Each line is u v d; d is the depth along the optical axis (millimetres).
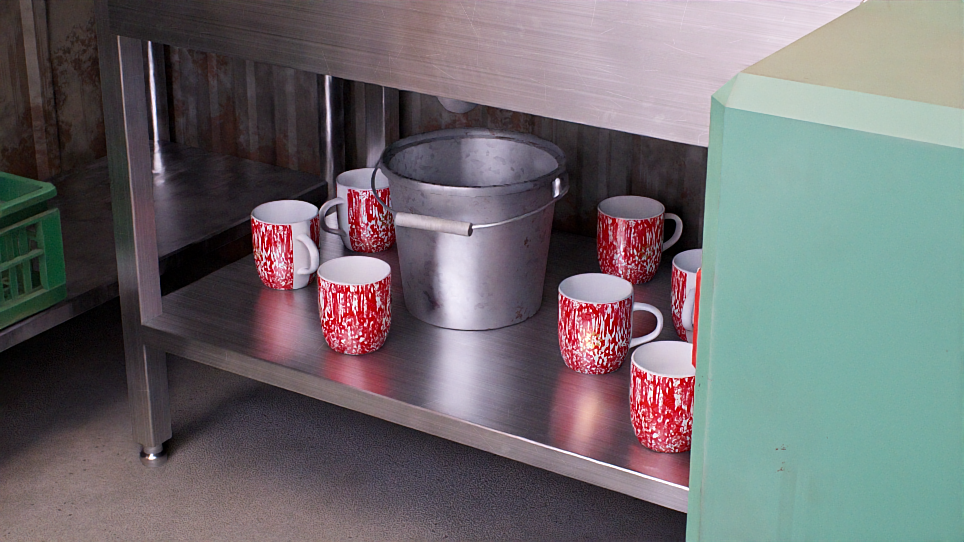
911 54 493
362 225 2199
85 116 2579
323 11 1692
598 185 2284
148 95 2593
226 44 1777
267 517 1994
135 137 1939
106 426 2202
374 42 1670
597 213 2122
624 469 1698
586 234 2321
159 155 2554
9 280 1966
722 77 1476
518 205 1936
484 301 1983
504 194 1912
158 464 2104
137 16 1834
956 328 456
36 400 2270
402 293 2102
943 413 467
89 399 2273
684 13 1475
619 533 1962
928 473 475
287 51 1735
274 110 2555
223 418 2223
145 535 1956
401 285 2125
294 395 2285
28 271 1987
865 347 473
